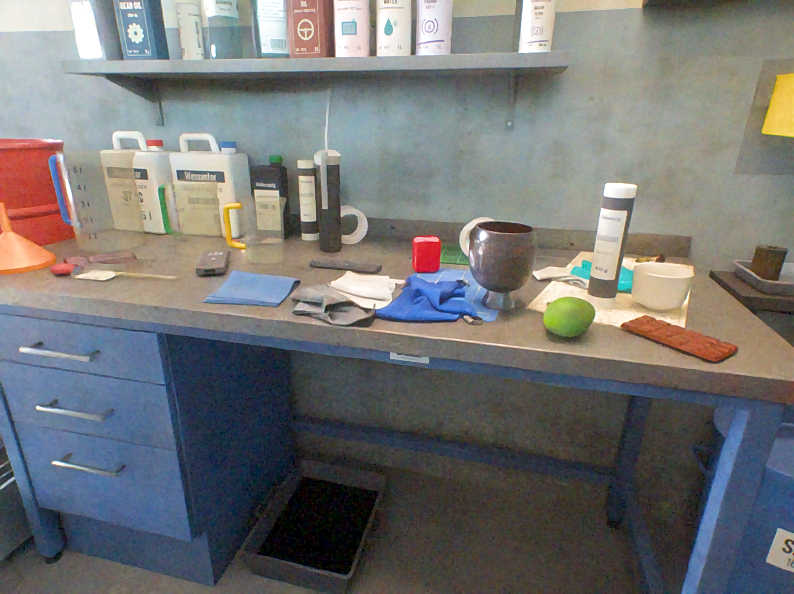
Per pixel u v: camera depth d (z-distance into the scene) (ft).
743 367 2.429
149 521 4.162
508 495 5.609
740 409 2.567
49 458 4.212
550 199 4.483
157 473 3.930
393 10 3.760
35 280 3.615
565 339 2.714
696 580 2.994
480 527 5.172
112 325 3.504
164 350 3.533
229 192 4.703
